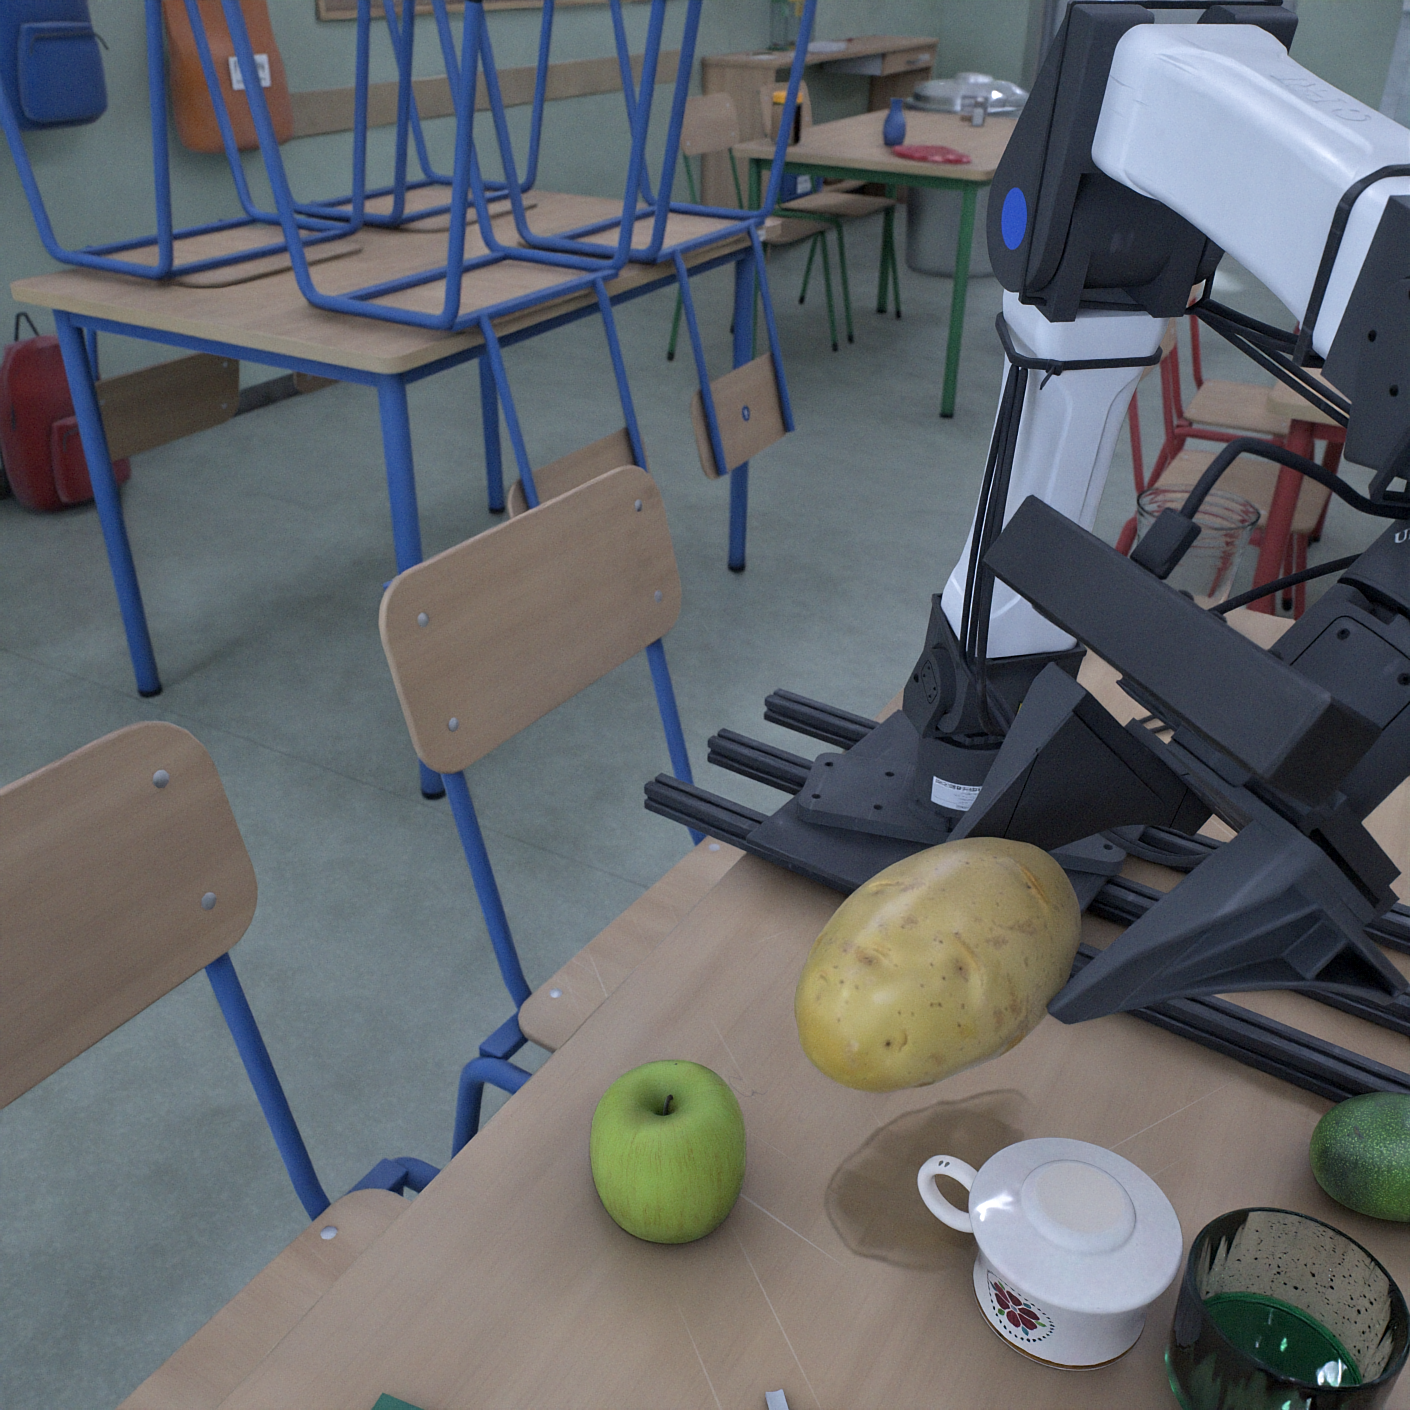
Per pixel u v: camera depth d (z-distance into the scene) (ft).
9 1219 4.980
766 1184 2.081
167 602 9.477
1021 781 1.430
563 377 14.344
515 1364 1.814
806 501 11.363
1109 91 1.755
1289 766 1.065
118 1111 5.439
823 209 15.350
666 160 7.215
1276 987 1.329
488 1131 2.162
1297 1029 2.300
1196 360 10.180
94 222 11.210
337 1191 5.116
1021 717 1.455
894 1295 1.915
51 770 2.578
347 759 7.747
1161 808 1.571
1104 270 1.952
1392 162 1.366
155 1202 5.057
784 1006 2.425
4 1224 4.961
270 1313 2.975
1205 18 1.803
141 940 2.758
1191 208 1.656
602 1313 1.882
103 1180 5.141
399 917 6.528
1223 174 1.587
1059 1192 1.828
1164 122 1.680
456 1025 5.896
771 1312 1.889
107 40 10.891
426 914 6.551
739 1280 1.932
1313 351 1.756
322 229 8.112
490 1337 1.848
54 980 2.607
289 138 12.165
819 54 19.189
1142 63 1.687
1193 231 1.934
